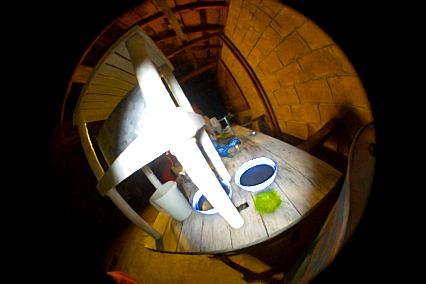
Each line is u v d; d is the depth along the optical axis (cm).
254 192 32.8
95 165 18.4
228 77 199.6
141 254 73.1
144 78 12.1
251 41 64.1
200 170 17.3
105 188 17.6
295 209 18.1
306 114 67.4
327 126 36.8
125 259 52.2
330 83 23.0
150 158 14.7
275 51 51.1
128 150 14.2
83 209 112.3
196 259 64.7
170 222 36.4
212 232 25.3
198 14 45.9
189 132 13.6
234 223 22.0
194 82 374.7
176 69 232.6
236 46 94.0
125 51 11.4
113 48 6.3
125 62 15.8
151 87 12.9
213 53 177.9
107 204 268.8
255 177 38.7
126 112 18.6
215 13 45.7
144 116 19.3
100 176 19.3
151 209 199.4
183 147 15.5
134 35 7.2
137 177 413.4
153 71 12.7
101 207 154.1
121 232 132.8
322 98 38.8
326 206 42.8
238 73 154.8
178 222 34.9
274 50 51.0
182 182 70.2
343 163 33.1
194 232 27.6
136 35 7.5
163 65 30.3
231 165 59.0
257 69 98.8
